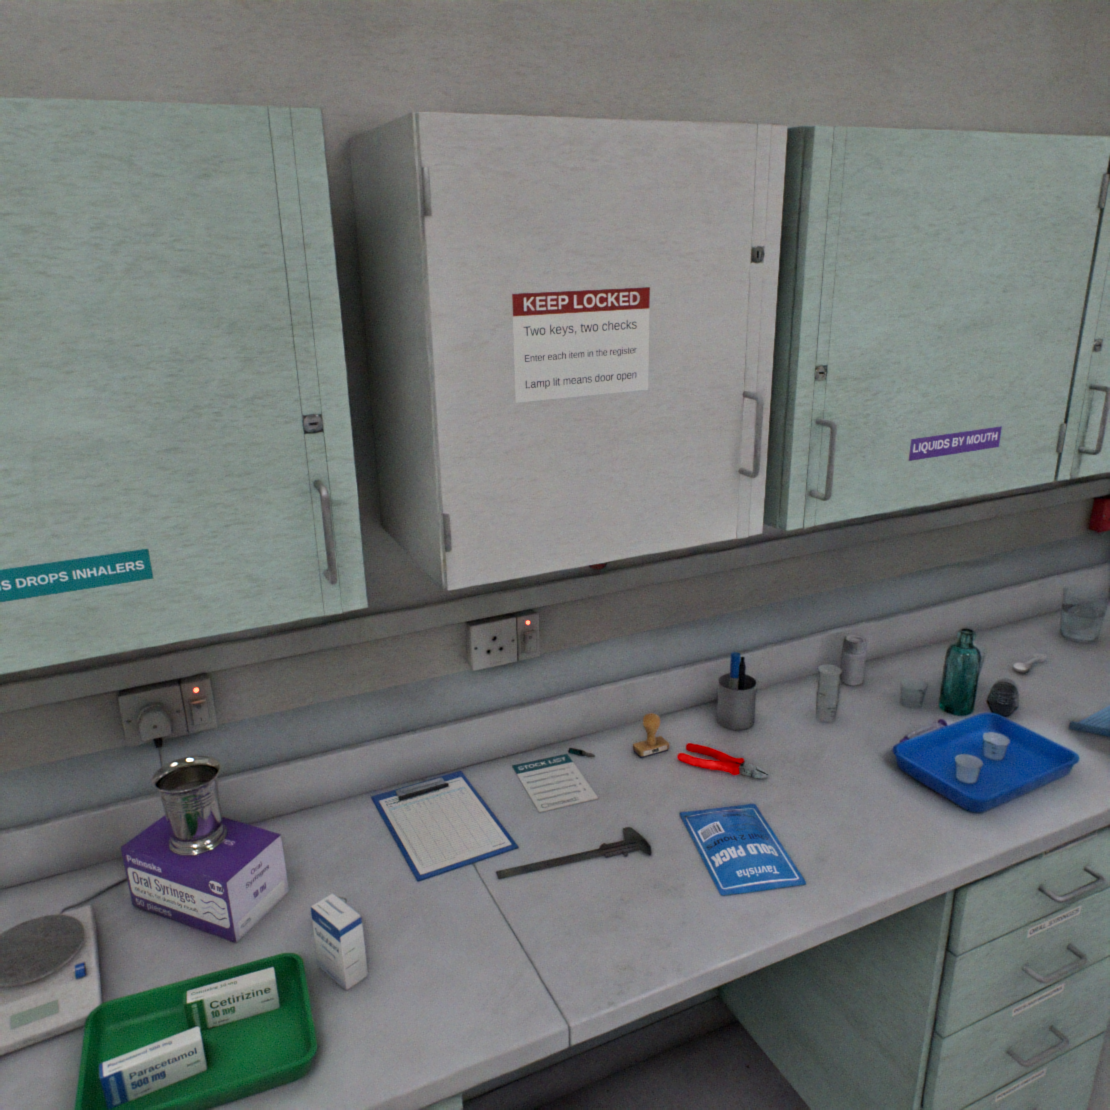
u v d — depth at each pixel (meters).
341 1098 0.996
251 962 1.140
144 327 0.921
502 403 1.117
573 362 1.141
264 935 1.232
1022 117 1.734
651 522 1.264
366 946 1.209
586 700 1.682
